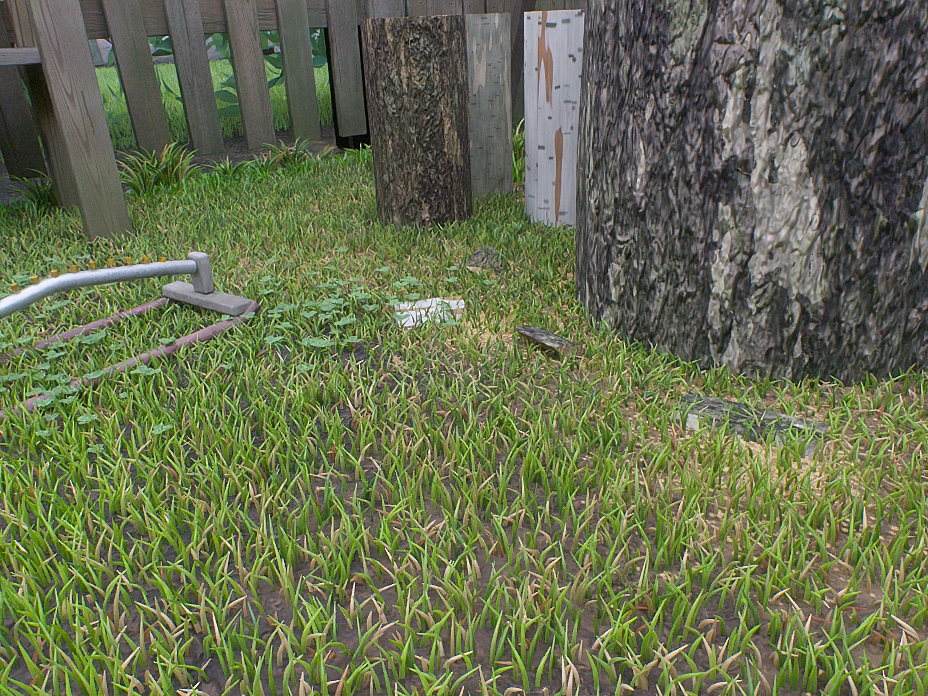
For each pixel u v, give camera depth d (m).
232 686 0.340
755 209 0.585
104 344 0.764
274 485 0.513
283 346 0.738
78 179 1.090
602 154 0.689
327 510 0.487
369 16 1.682
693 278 0.634
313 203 1.343
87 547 0.438
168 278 0.976
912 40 0.519
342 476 0.516
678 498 0.497
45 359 0.751
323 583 0.426
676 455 0.520
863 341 0.611
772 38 0.538
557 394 0.638
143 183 1.437
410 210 1.109
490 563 0.446
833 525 0.443
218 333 0.777
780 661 0.366
